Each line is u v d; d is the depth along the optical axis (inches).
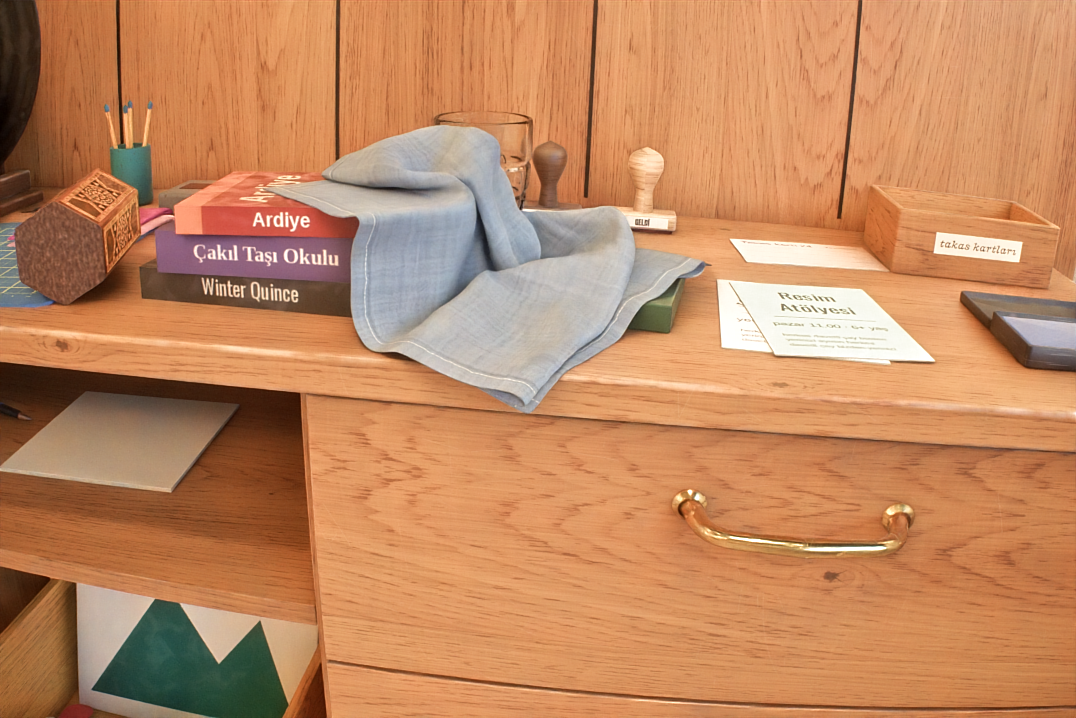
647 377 20.20
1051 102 32.19
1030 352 21.42
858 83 33.11
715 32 33.18
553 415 21.09
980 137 33.11
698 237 32.38
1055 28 31.18
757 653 22.69
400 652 23.99
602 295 22.74
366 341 21.25
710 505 21.37
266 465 32.29
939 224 28.55
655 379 20.12
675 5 33.02
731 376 20.43
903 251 29.02
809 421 19.86
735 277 27.85
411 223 21.37
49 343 21.56
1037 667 21.99
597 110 34.76
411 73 35.08
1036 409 19.21
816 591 21.86
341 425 21.80
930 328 24.19
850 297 26.16
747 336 22.77
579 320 21.88
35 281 22.86
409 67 35.01
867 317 24.49
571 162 35.57
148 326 22.00
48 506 28.53
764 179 34.86
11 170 38.44
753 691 23.14
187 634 40.26
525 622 23.14
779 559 21.66
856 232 34.70
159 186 37.88
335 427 21.84
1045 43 31.44
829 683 22.80
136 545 26.93
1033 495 20.31
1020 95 32.30
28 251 22.53
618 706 23.78
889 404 19.51
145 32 35.60
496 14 33.93
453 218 21.96
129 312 22.92
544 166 32.15
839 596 21.84
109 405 35.78
